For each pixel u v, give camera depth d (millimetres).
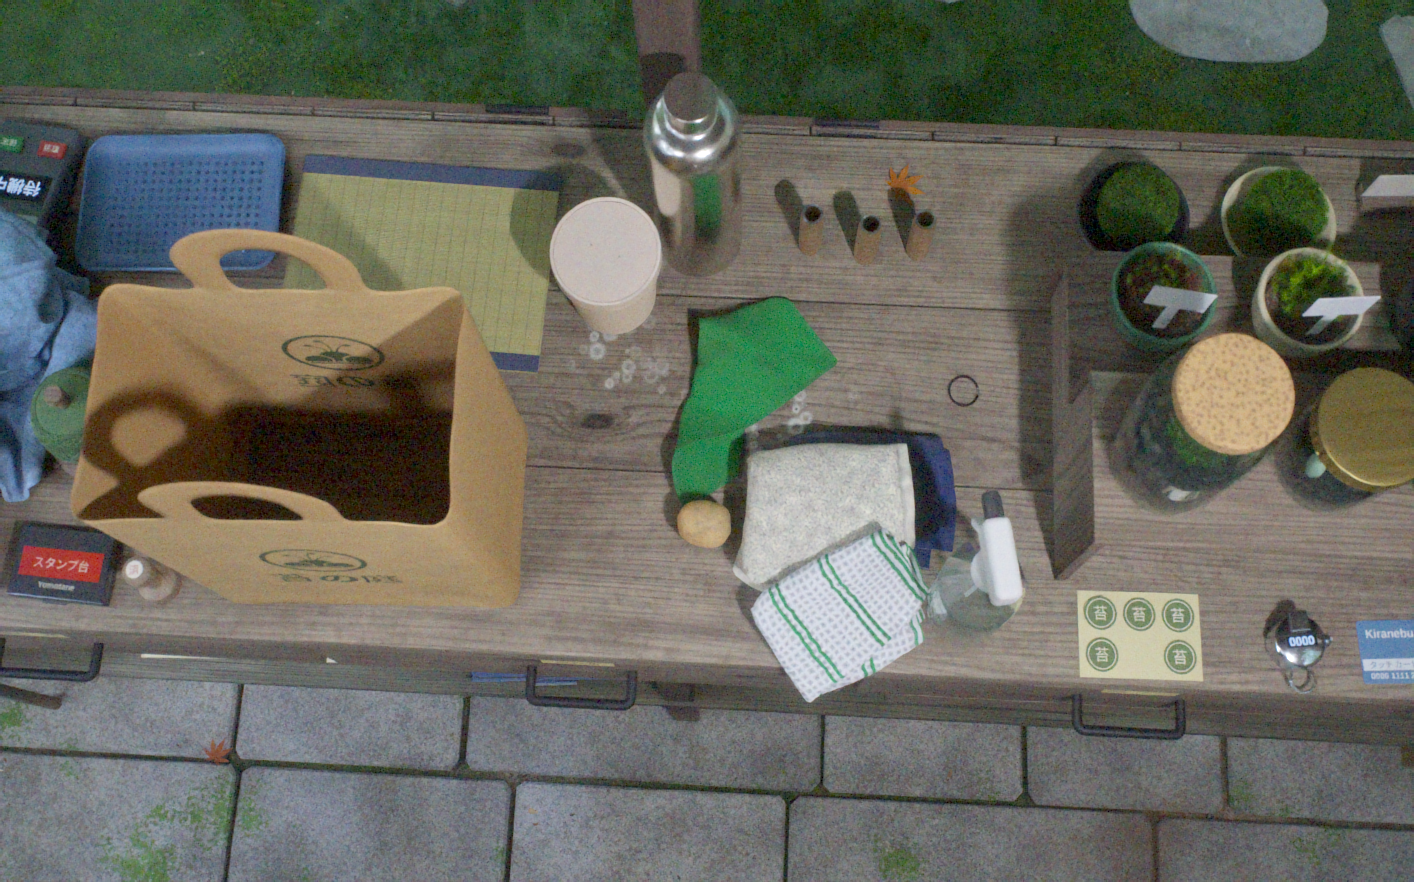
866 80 2370
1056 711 1841
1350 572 1289
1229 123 2336
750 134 1418
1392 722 1830
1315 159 1399
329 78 2390
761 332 1343
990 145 1409
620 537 1310
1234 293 1272
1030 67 2371
